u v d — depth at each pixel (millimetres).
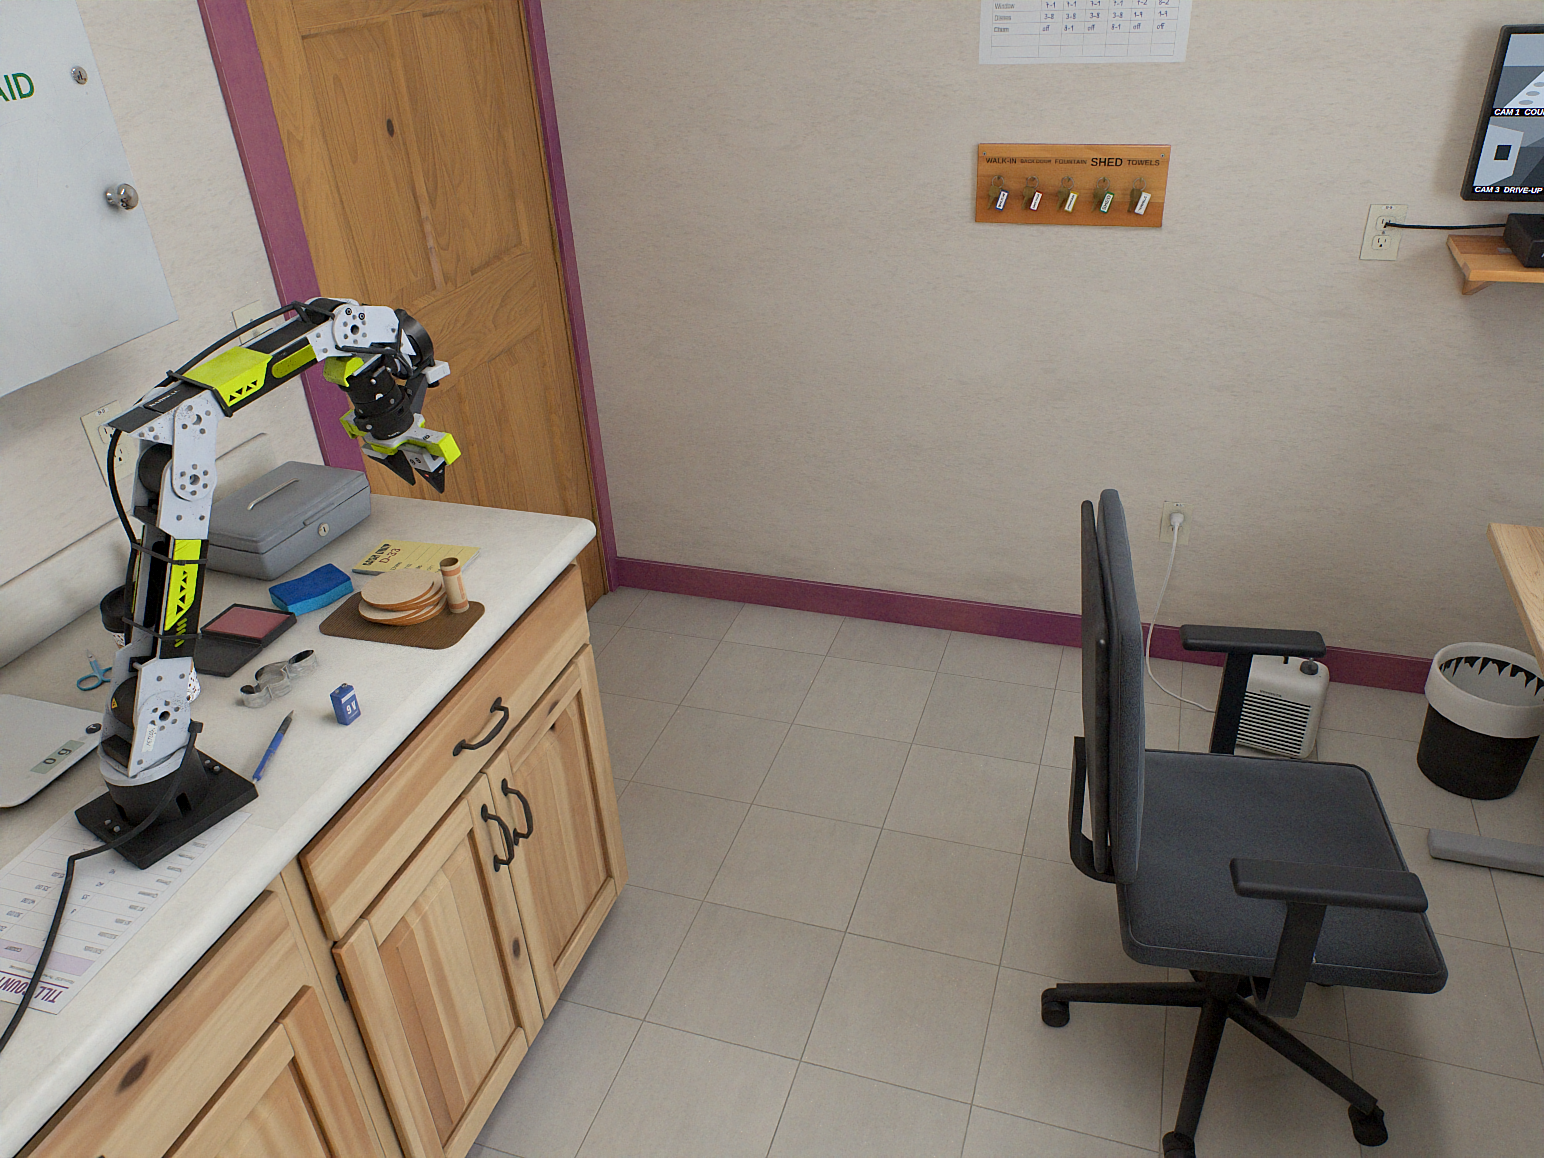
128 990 1097
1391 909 1434
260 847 1255
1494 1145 1840
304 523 1791
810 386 2964
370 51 2190
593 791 2080
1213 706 2841
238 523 1756
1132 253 2551
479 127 2556
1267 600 2861
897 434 2954
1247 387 2617
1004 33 2411
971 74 2472
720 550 3317
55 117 1430
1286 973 1549
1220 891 1718
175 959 1136
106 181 1509
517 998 1872
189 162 1814
